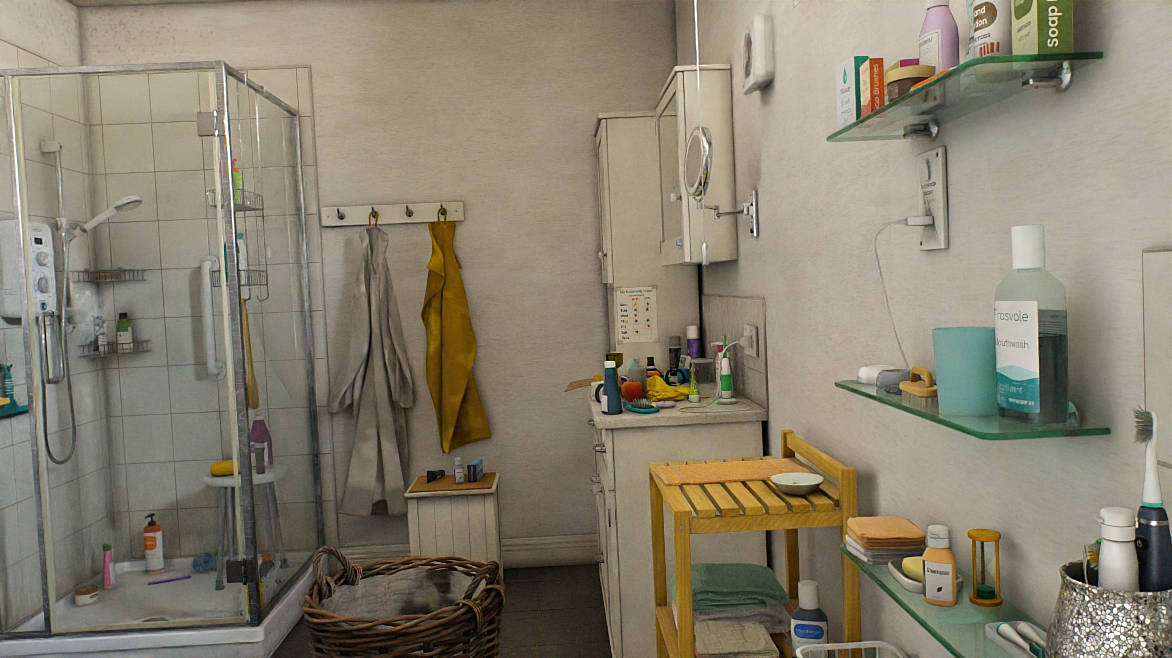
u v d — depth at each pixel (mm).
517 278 3894
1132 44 873
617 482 2480
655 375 3034
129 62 3802
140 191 3818
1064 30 918
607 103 3874
